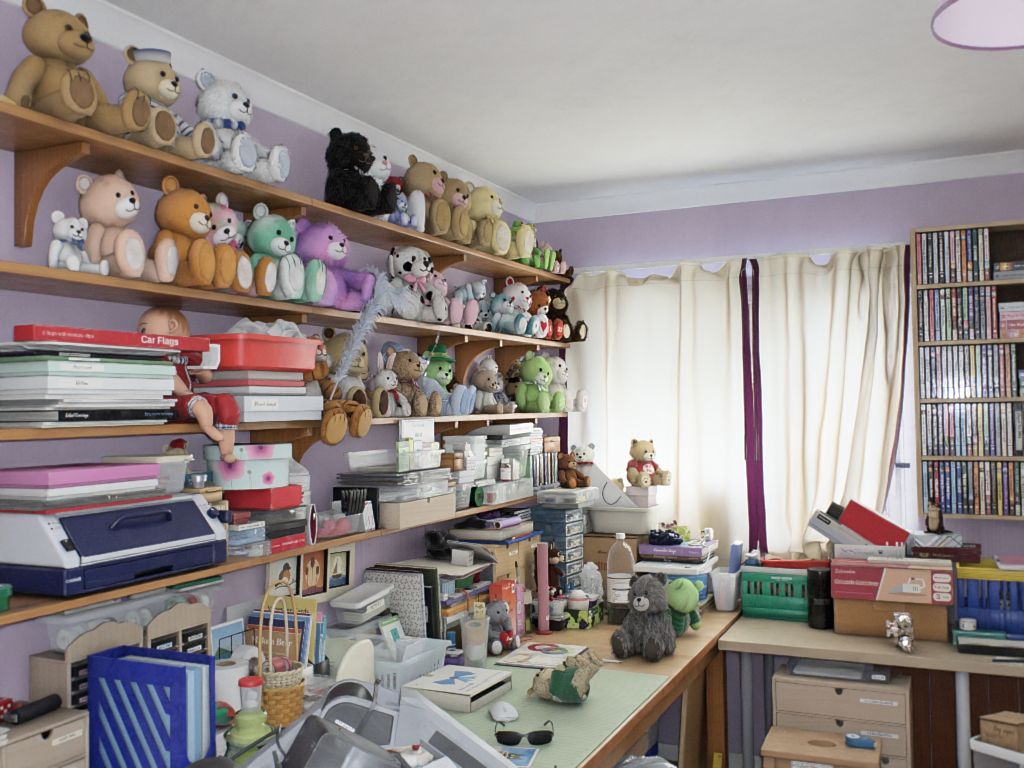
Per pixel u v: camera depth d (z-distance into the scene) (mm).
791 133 3264
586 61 2551
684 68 2616
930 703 3639
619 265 4102
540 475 3805
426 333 3205
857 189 3789
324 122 2908
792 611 3616
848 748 2919
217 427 2116
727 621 3539
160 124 1958
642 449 3871
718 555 3926
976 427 3472
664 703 2841
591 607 3554
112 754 1887
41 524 1712
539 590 3391
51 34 1822
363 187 2609
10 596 1737
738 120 3104
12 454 1930
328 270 2473
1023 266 3428
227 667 2167
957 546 3366
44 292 1970
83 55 1859
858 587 3355
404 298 2893
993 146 3473
